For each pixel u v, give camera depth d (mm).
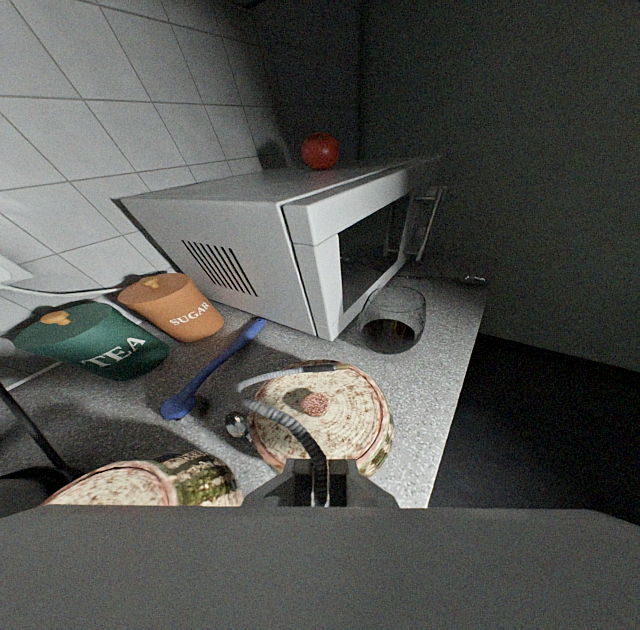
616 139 561
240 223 227
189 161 420
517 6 489
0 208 280
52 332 271
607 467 815
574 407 993
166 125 372
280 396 188
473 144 693
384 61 647
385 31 603
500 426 960
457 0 517
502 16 506
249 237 239
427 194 420
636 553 55
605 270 781
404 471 220
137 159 361
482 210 817
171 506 70
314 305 288
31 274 297
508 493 784
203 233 280
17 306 326
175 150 396
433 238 989
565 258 810
